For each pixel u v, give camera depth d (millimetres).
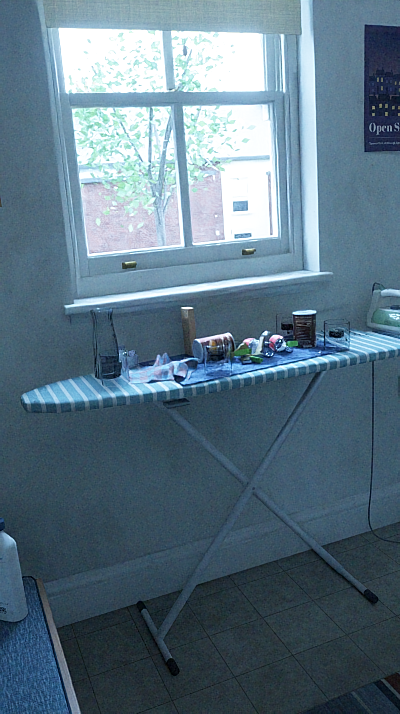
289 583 2281
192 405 2178
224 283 2155
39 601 1484
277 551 2426
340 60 2122
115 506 2145
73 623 2149
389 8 2152
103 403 1667
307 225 2287
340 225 2256
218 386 1732
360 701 1730
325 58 2099
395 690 1759
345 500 2520
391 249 2364
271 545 2408
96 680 1883
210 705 1760
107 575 2165
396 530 2576
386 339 2058
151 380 1789
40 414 1979
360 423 2480
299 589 2243
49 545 2082
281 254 2315
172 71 2097
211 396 2199
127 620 2144
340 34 2102
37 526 2052
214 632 2054
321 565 2376
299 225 2317
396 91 2227
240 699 1773
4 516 2002
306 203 2269
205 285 2141
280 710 1725
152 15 1896
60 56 1952
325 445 2436
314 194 2212
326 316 2314
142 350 2065
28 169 1815
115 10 1853
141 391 1694
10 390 1927
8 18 1715
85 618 2165
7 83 1747
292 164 2255
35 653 1301
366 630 2011
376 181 2276
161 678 1873
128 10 1867
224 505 2314
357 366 2416
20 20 1727
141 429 2123
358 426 2479
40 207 1850
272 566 2393
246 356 1884
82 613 2157
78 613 2151
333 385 2391
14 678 1236
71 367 1985
